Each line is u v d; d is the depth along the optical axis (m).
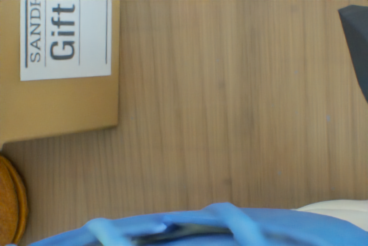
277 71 0.285
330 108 0.275
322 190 0.279
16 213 0.347
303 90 0.280
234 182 0.298
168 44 0.309
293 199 0.286
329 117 0.276
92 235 0.174
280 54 0.284
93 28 0.308
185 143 0.309
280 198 0.288
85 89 0.308
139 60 0.317
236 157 0.297
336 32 0.272
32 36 0.284
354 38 0.084
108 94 0.319
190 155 0.308
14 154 0.358
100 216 0.334
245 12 0.290
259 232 0.155
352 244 0.152
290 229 0.153
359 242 0.154
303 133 0.281
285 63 0.283
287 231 0.153
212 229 0.164
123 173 0.326
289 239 0.153
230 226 0.158
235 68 0.294
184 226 0.168
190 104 0.306
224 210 0.162
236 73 0.294
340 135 0.274
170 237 0.169
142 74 0.317
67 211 0.344
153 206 0.319
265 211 0.166
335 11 0.271
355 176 0.272
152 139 0.317
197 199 0.308
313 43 0.277
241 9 0.291
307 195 0.283
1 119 0.273
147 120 0.317
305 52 0.279
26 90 0.285
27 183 0.356
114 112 0.322
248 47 0.290
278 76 0.285
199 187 0.307
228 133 0.298
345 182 0.274
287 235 0.153
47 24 0.289
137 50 0.317
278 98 0.286
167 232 0.169
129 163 0.324
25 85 0.284
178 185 0.312
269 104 0.288
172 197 0.314
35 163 0.352
